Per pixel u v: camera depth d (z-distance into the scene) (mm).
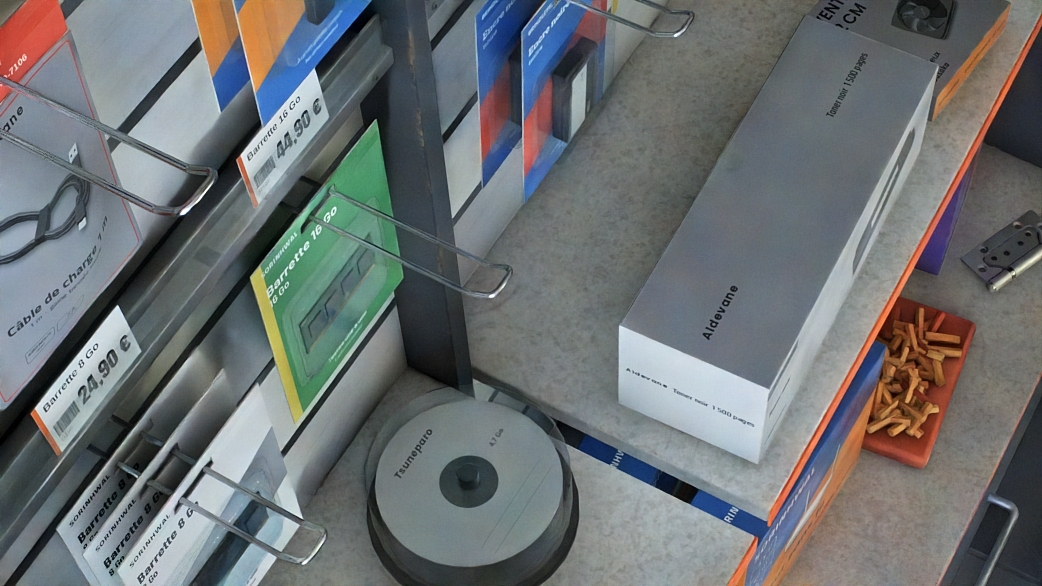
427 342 1187
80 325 826
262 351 1016
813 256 1144
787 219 1161
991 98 1339
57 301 712
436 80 1073
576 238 1281
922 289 1696
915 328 1640
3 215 650
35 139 651
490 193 1235
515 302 1253
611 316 1244
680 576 1133
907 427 1588
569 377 1218
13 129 641
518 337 1237
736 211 1166
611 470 1177
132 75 776
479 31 981
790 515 1400
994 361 1649
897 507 1570
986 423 1612
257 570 940
